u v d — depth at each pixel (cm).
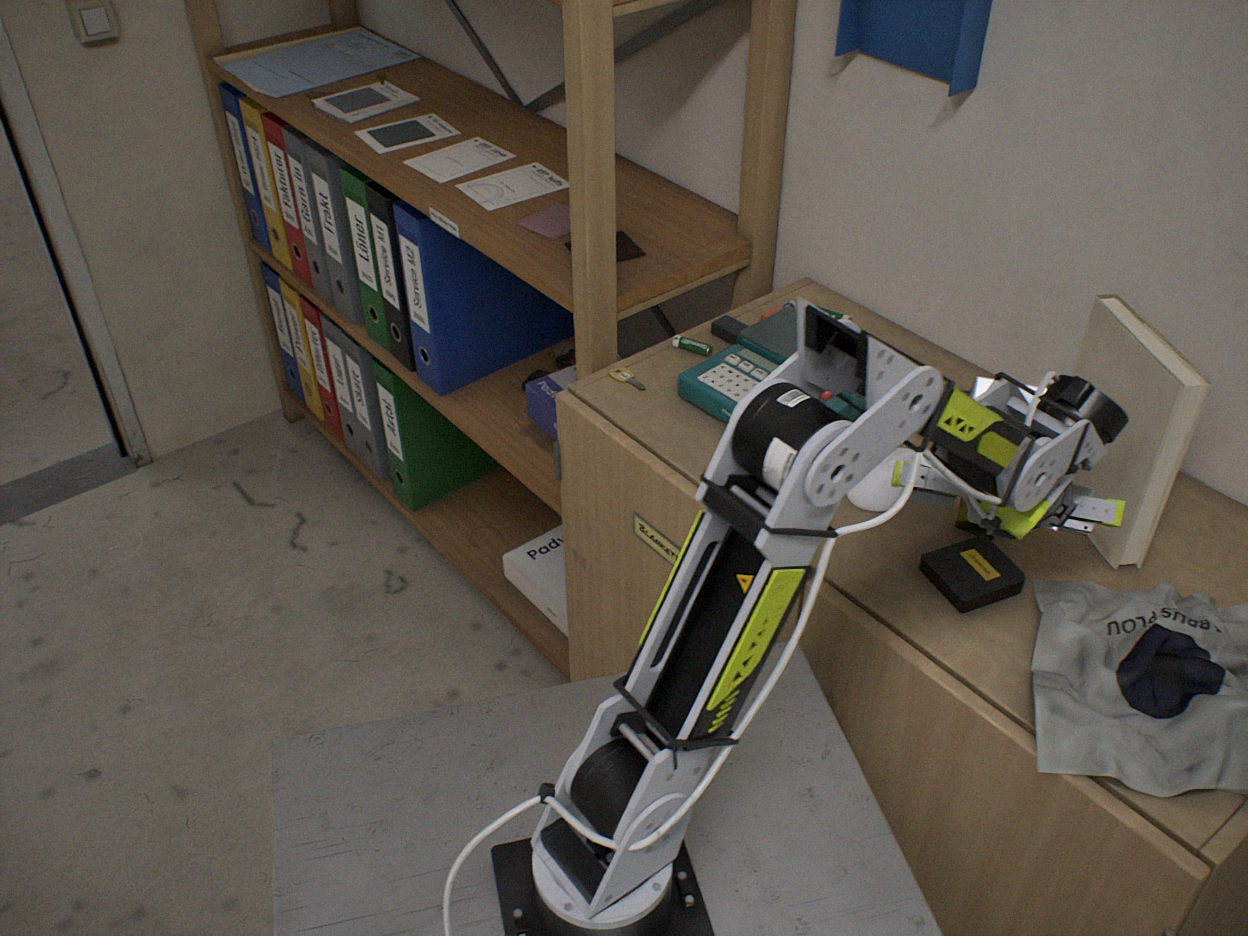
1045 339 126.4
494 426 181.6
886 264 140.6
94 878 172.0
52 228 213.9
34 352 287.0
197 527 234.2
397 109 189.0
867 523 66.6
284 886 84.0
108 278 226.0
